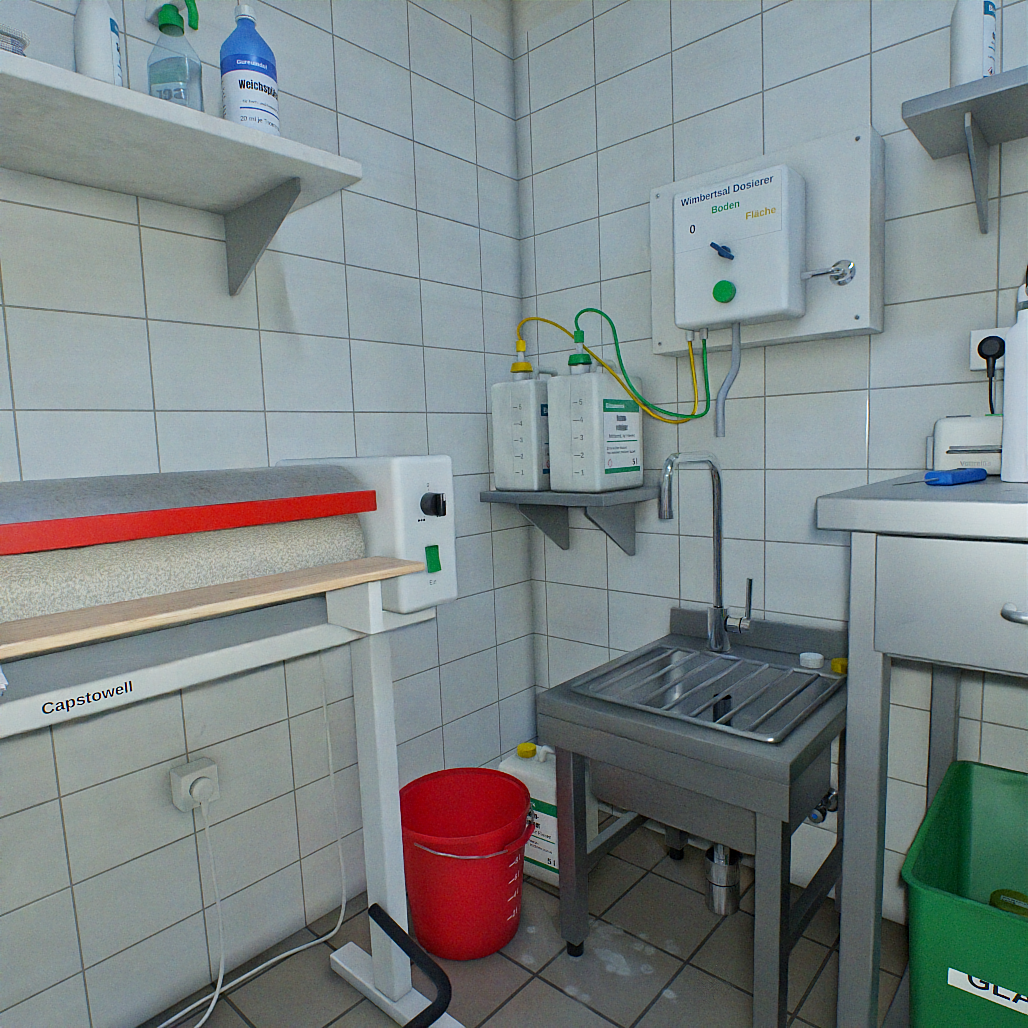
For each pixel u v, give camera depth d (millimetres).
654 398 1592
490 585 1781
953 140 1098
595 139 1620
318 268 1368
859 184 1173
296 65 1309
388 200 1486
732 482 1488
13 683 741
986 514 685
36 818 1045
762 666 1326
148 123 865
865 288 1185
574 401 1473
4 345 989
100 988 1121
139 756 1155
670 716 1119
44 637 601
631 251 1590
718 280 1255
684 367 1534
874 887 825
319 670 1412
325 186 1106
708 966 1265
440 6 1567
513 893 1334
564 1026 1145
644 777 1189
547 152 1715
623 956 1300
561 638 1854
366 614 892
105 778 1117
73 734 1079
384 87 1463
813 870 1457
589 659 1798
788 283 1181
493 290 1740
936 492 784
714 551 1428
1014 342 859
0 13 961
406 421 1552
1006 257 1127
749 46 1363
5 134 872
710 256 1260
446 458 1029
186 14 1153
